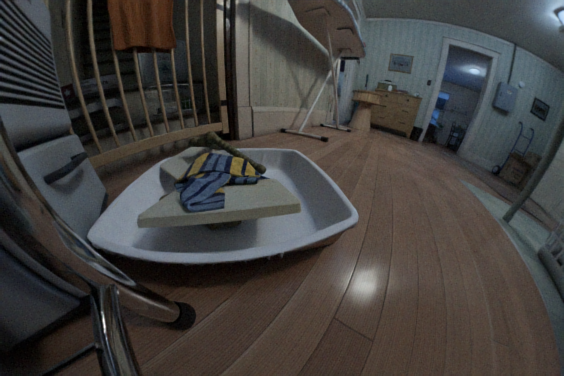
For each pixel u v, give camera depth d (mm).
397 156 693
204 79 485
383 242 201
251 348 94
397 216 255
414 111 1597
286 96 909
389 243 198
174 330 98
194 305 126
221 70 513
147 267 154
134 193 228
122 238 170
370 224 240
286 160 419
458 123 2574
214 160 269
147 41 253
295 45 727
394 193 335
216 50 448
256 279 161
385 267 162
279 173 401
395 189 355
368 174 434
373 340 88
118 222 172
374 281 147
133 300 54
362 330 100
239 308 129
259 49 574
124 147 366
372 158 596
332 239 190
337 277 160
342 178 399
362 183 378
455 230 195
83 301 67
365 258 180
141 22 201
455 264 132
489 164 1006
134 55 255
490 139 888
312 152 598
